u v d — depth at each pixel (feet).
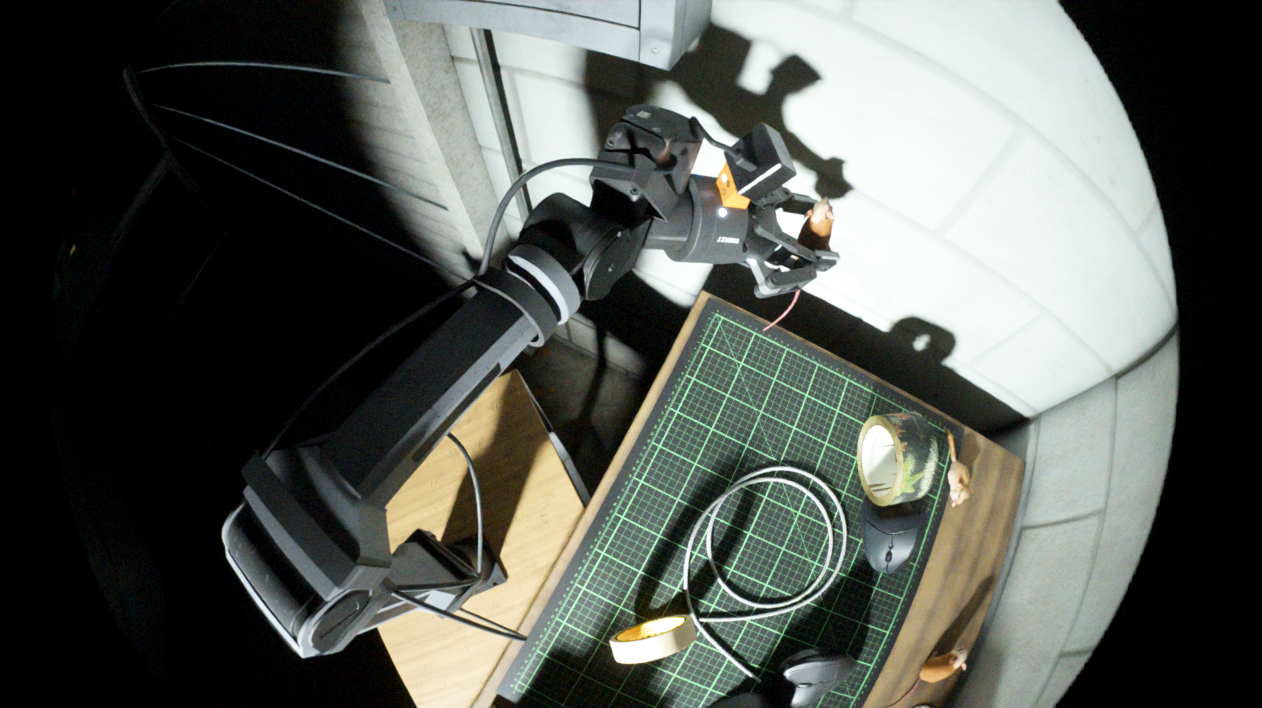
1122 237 0.880
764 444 1.920
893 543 1.601
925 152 1.287
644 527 1.807
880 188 1.537
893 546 1.600
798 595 1.681
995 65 0.854
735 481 1.867
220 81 2.875
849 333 2.439
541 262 0.891
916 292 1.872
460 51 1.920
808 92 1.363
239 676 3.615
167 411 4.928
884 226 1.679
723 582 1.705
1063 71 0.664
